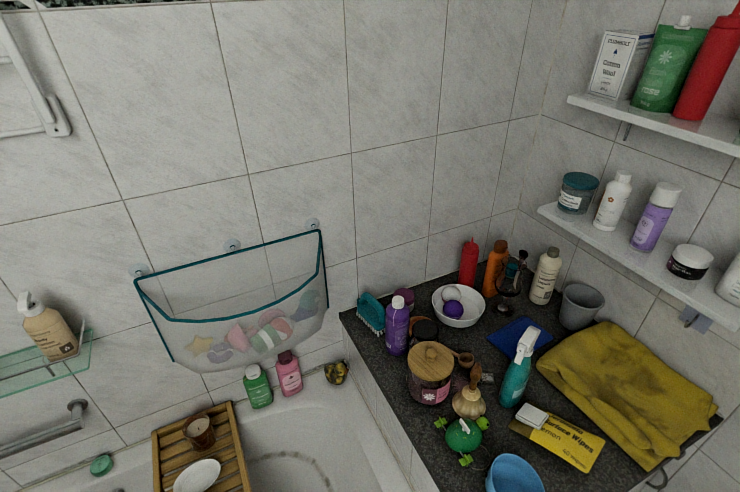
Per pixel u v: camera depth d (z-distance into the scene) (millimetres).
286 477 1324
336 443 1234
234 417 1178
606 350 1074
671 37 761
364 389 1248
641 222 896
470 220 1305
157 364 1047
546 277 1192
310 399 1269
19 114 654
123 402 1063
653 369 1007
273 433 1270
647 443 851
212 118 789
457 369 1069
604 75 878
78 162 726
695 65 727
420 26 880
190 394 1157
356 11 803
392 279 1286
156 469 1057
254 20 732
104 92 689
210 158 828
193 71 732
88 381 980
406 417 959
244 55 755
